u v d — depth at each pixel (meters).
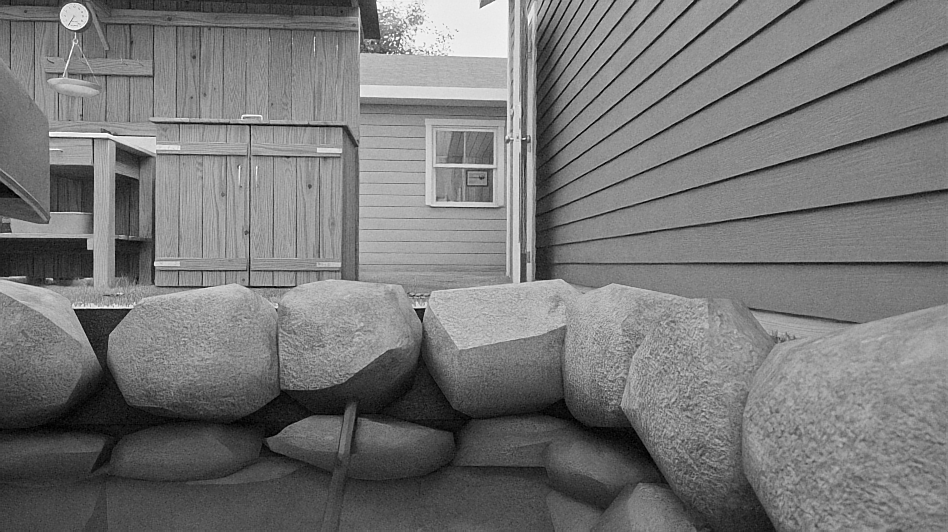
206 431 2.174
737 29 1.656
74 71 4.067
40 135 1.924
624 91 2.587
